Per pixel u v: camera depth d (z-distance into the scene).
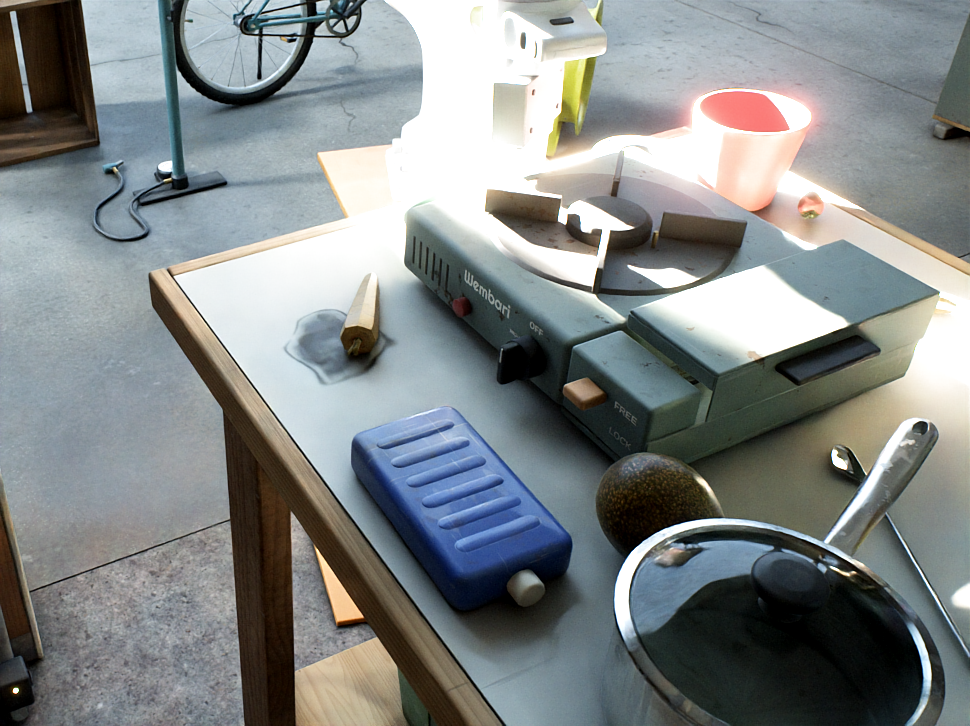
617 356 0.781
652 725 0.560
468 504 0.725
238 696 1.622
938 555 0.714
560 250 0.900
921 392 0.850
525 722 0.625
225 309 0.989
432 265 0.955
